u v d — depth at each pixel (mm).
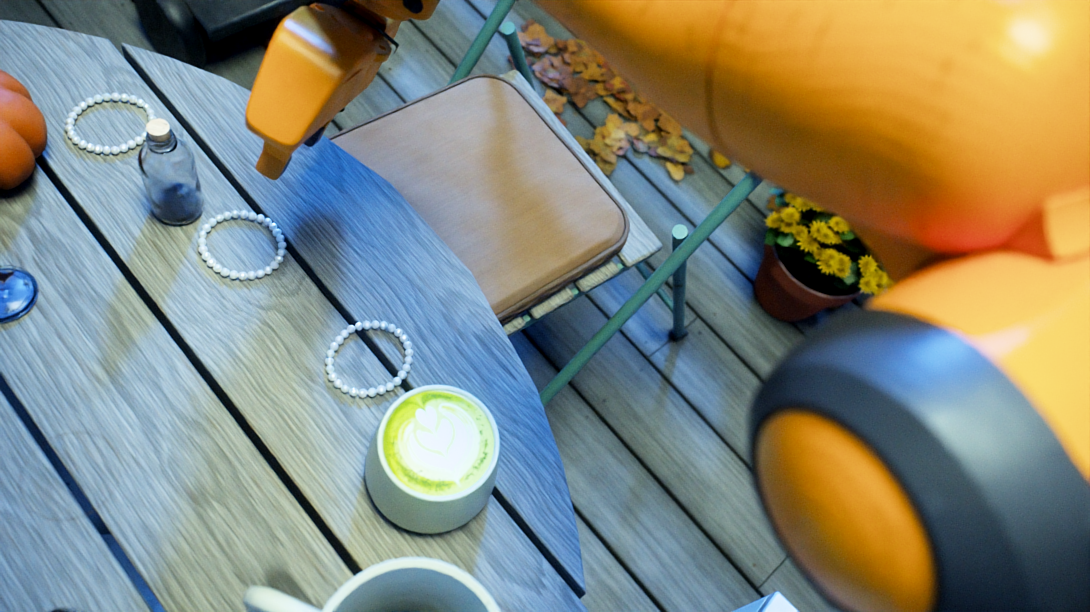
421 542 621
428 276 727
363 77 669
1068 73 236
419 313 709
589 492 1425
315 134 689
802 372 254
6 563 561
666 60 322
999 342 238
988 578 219
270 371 659
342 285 706
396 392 672
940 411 224
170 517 594
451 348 699
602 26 334
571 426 1475
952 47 243
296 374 662
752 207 1795
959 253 279
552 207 1055
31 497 582
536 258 1018
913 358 235
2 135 643
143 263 679
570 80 1842
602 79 1861
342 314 712
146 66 770
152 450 613
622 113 1834
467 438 594
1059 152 243
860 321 257
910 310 258
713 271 1695
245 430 721
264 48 1729
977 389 226
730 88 300
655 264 1674
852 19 261
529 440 676
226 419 634
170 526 592
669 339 1600
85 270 667
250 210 722
